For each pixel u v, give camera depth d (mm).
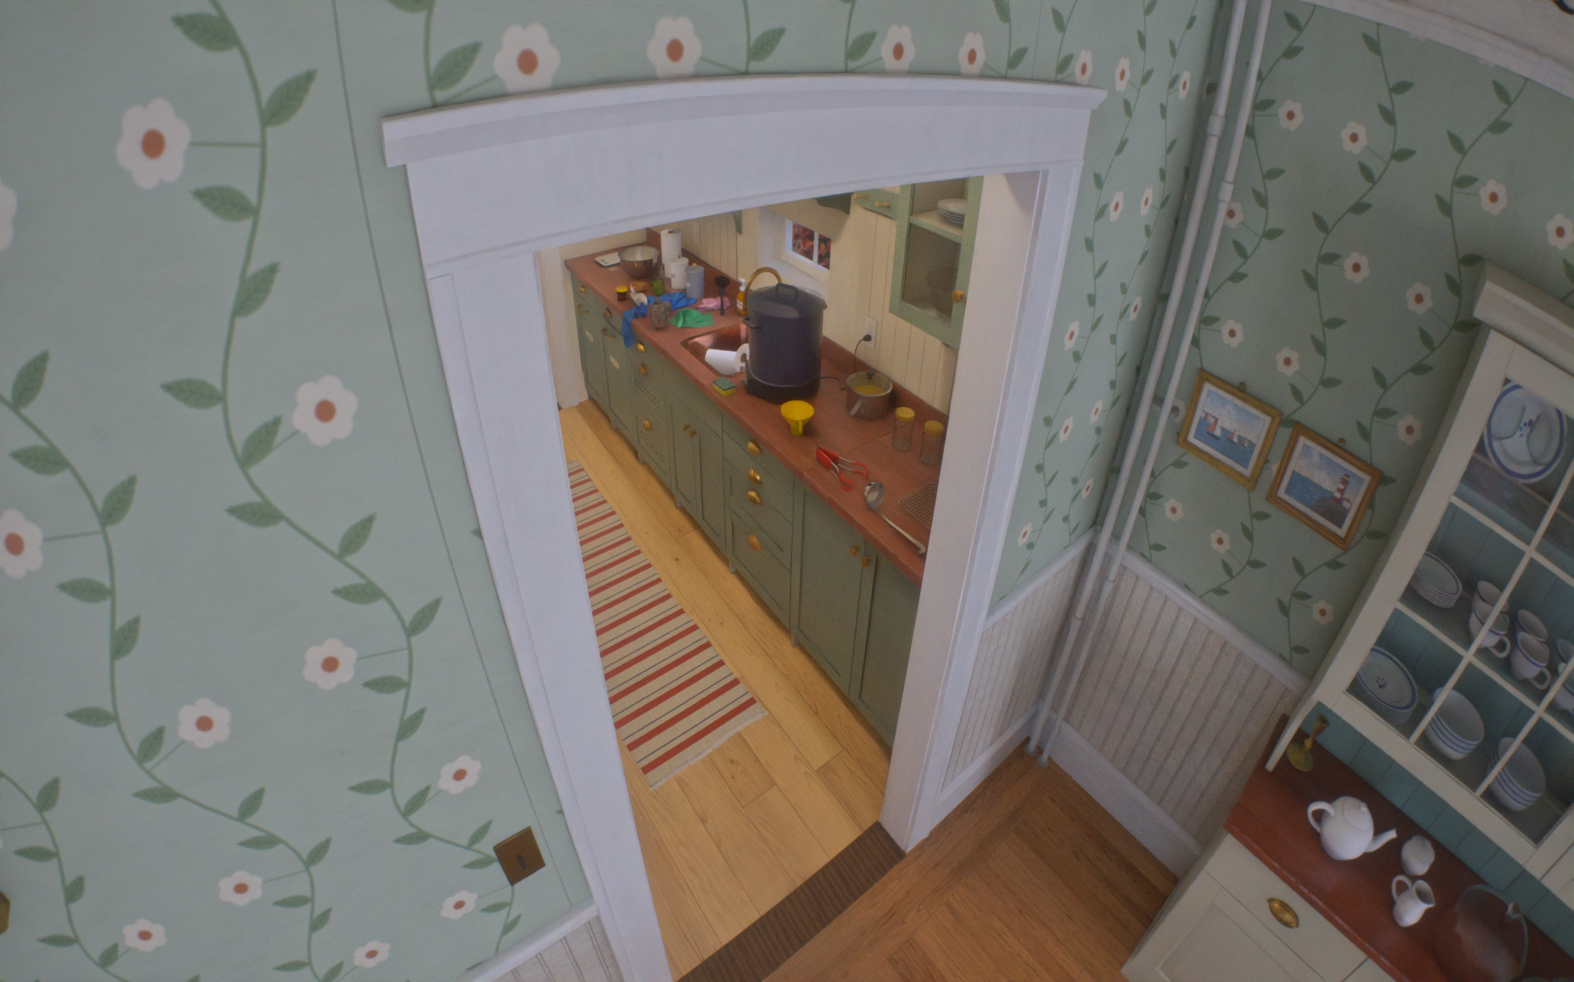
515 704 890
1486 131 985
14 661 412
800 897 2165
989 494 1522
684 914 2097
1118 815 2398
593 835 1096
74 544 438
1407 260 1215
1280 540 1663
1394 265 1244
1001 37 961
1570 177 857
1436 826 1360
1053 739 2524
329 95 472
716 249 3709
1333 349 1421
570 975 1265
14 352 351
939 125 932
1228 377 1677
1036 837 2362
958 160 989
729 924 2083
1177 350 1782
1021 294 1294
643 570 3355
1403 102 1117
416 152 524
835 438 2618
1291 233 1430
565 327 4286
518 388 694
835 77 763
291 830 713
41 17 279
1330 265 1372
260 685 626
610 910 1222
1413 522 1105
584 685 939
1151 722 2186
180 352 463
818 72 788
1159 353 1758
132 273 410
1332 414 1463
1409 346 1262
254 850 683
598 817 1084
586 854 1097
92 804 509
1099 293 1520
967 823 2405
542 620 842
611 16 604
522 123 569
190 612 544
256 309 499
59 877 491
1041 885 2217
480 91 558
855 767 2576
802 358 2706
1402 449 1331
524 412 710
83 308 388
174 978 642
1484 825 1046
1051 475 1759
